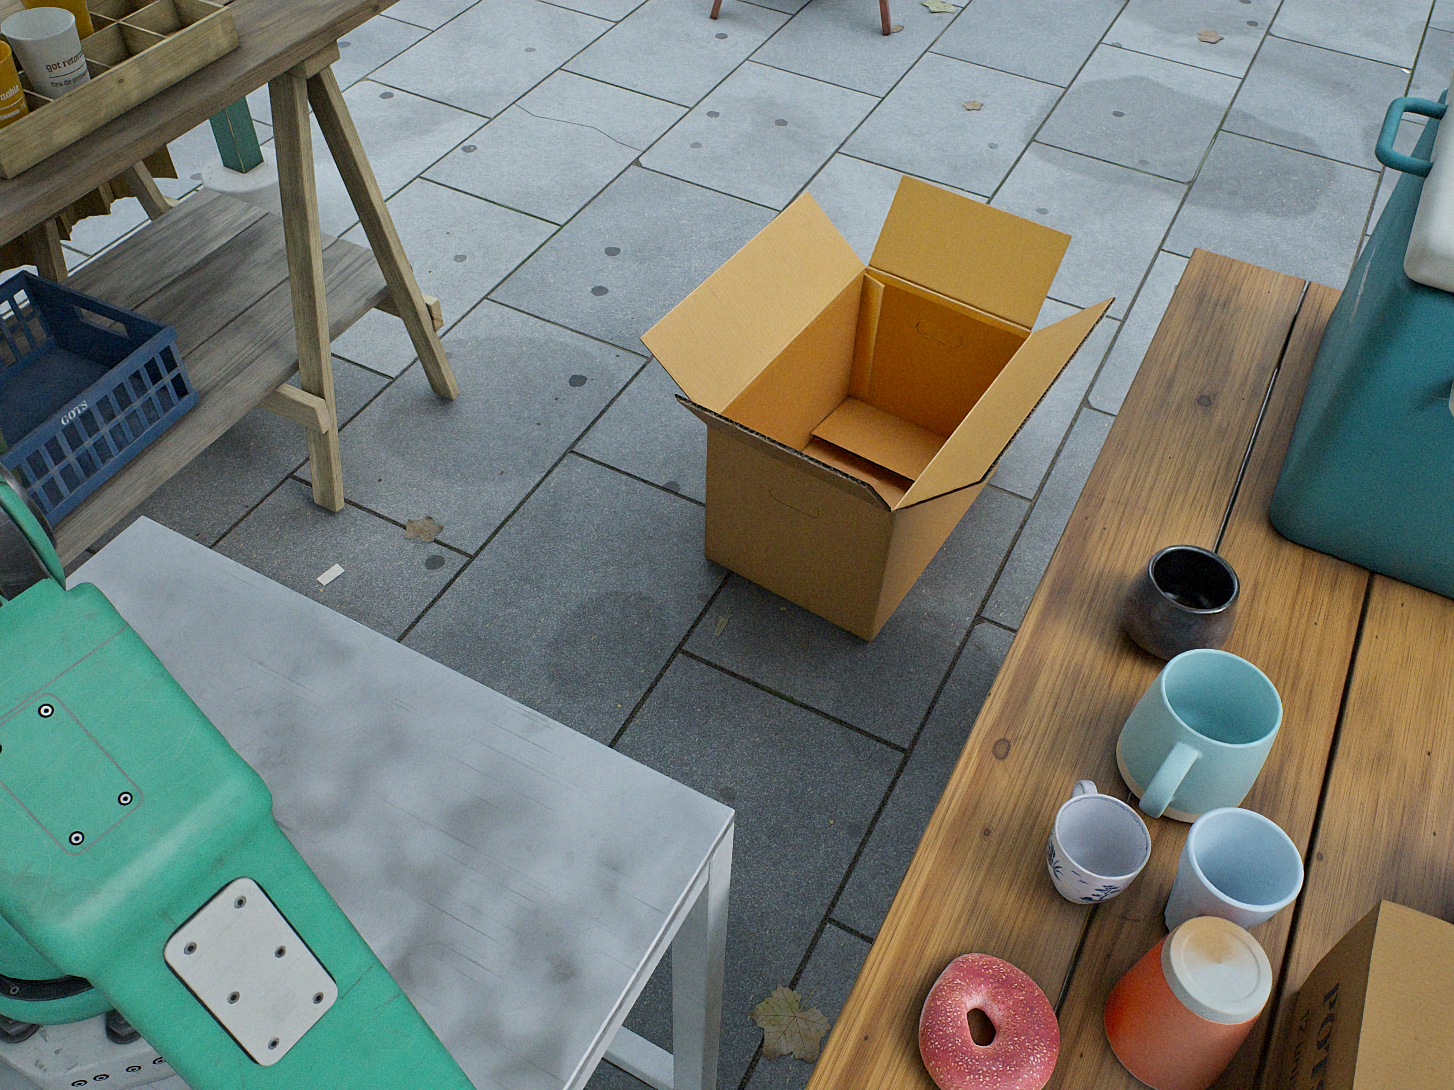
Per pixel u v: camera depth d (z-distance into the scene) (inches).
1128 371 96.52
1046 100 124.65
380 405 91.10
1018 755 35.79
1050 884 33.11
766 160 115.35
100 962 13.84
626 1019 61.55
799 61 128.43
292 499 84.47
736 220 108.62
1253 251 108.00
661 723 73.31
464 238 105.51
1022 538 84.27
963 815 34.42
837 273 82.08
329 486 81.74
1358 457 38.32
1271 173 116.72
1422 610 39.97
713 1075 50.71
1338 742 36.48
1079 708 36.97
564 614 78.56
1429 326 34.51
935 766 71.92
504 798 34.73
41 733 13.59
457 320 98.07
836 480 65.78
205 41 58.83
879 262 83.34
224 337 79.33
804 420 86.49
